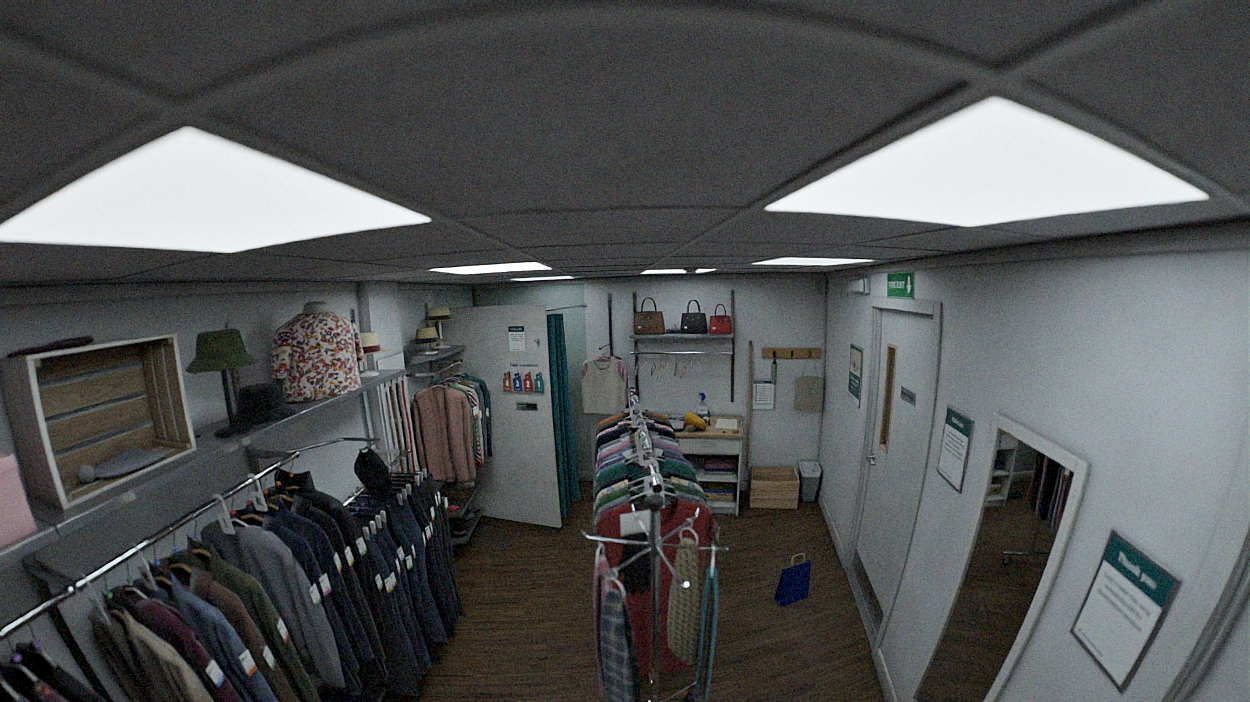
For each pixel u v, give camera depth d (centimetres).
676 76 27.6
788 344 405.8
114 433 75.6
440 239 102.8
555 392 357.4
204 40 13.3
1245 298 27.8
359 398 236.6
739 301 411.9
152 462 74.2
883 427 248.8
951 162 39.9
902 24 17.8
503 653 219.9
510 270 251.1
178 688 51.8
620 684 94.0
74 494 50.3
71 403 59.5
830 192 61.8
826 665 194.0
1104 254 63.7
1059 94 19.5
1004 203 54.7
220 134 23.7
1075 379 77.2
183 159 25.3
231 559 101.9
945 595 132.9
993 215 65.3
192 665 57.2
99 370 71.8
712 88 29.4
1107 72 14.5
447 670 200.8
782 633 227.1
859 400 283.7
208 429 111.6
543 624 248.5
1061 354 83.5
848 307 315.7
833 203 70.1
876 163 44.5
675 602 117.2
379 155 38.1
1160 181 26.6
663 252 175.3
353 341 180.9
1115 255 60.7
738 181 58.8
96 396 68.1
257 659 76.1
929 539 157.5
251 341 145.9
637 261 226.4
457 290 428.3
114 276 69.9
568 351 462.9
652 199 71.2
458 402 299.3
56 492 44.1
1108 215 48.1
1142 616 41.0
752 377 419.1
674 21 20.2
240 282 137.4
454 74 24.9
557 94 29.8
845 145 40.9
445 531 232.0
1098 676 47.0
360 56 19.8
